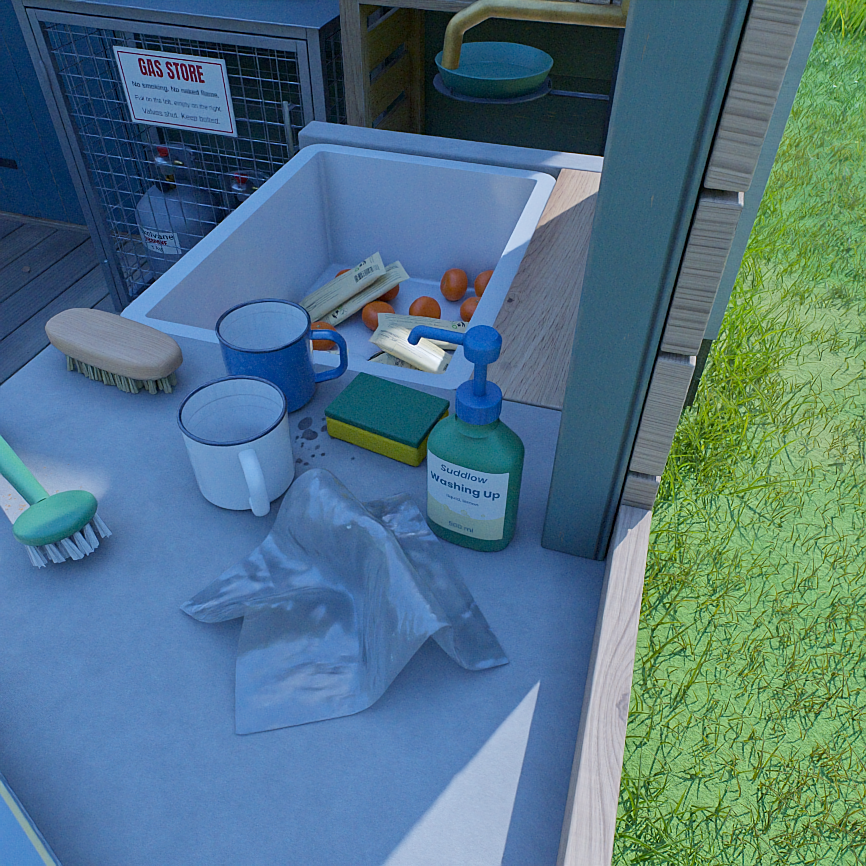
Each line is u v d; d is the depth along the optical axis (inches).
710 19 13.42
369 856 17.20
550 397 29.26
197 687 20.20
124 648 21.05
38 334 93.37
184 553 23.51
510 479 21.45
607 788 15.61
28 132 105.33
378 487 25.64
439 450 21.53
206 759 18.79
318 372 29.05
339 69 86.85
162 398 29.05
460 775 18.52
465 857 17.19
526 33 78.75
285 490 25.17
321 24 66.47
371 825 17.67
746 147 14.64
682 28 13.62
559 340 32.08
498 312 33.72
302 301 48.43
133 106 77.40
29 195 112.54
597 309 17.70
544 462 26.59
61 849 17.32
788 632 76.39
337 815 17.83
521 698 20.01
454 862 17.12
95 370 29.41
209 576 22.86
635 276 16.89
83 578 22.80
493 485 21.46
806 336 114.97
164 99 75.84
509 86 48.64
